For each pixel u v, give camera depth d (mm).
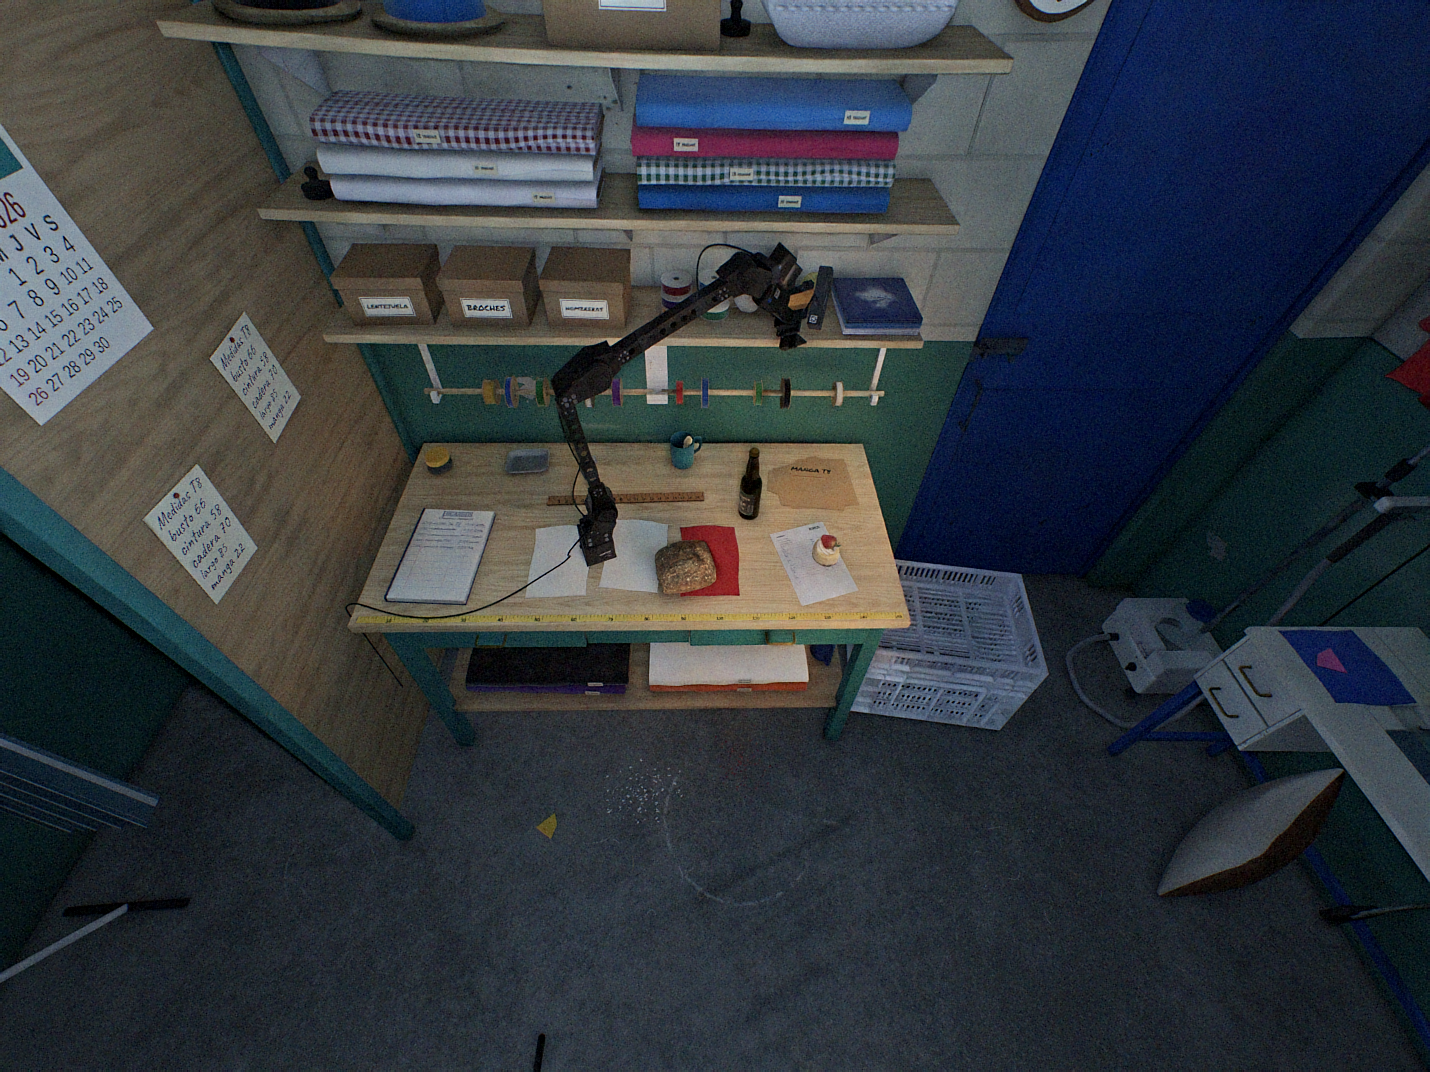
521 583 1607
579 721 2220
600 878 1898
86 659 1921
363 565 1687
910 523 2422
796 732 2216
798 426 1967
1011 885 1918
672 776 2103
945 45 1127
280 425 1352
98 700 1957
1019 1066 1650
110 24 1005
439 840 1955
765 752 2166
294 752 1430
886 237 1403
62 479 909
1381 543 1762
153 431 1048
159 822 1980
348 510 1614
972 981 1760
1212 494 2255
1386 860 1768
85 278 946
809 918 1844
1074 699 2329
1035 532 2479
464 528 1701
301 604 1421
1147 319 1792
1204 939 1853
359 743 1667
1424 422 1671
